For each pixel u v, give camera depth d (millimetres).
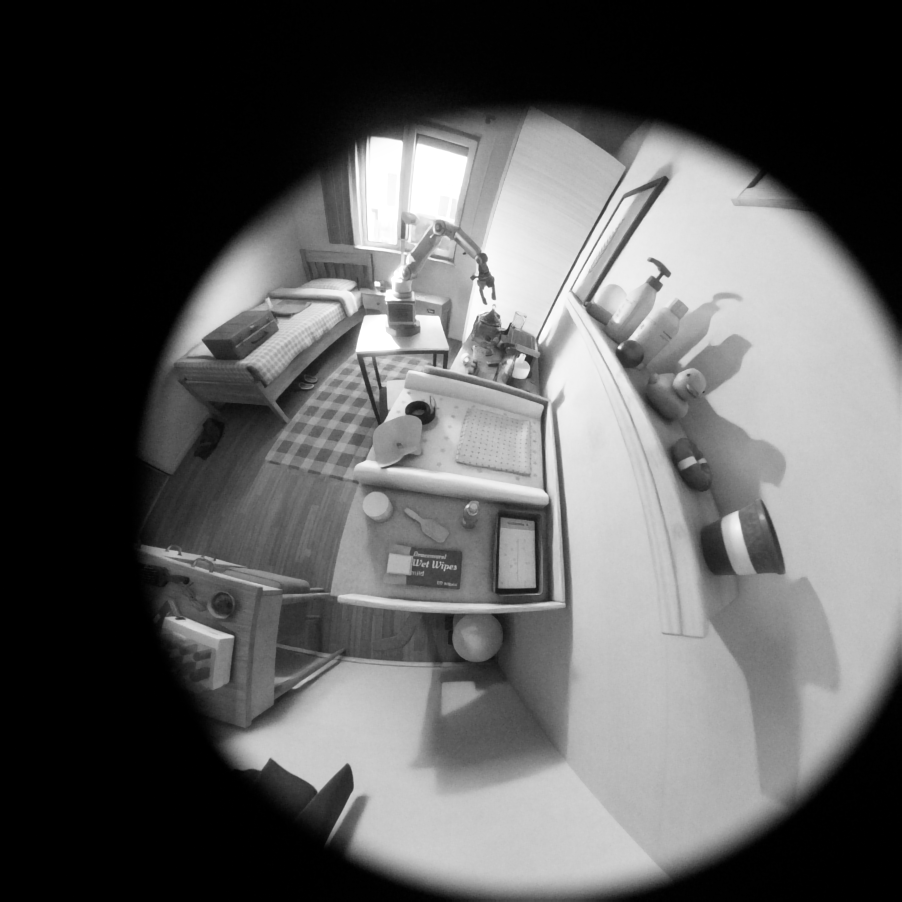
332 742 229
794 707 67
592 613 403
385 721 389
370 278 1173
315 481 984
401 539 428
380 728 351
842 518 78
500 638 841
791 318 95
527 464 632
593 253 558
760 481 157
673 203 178
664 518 132
